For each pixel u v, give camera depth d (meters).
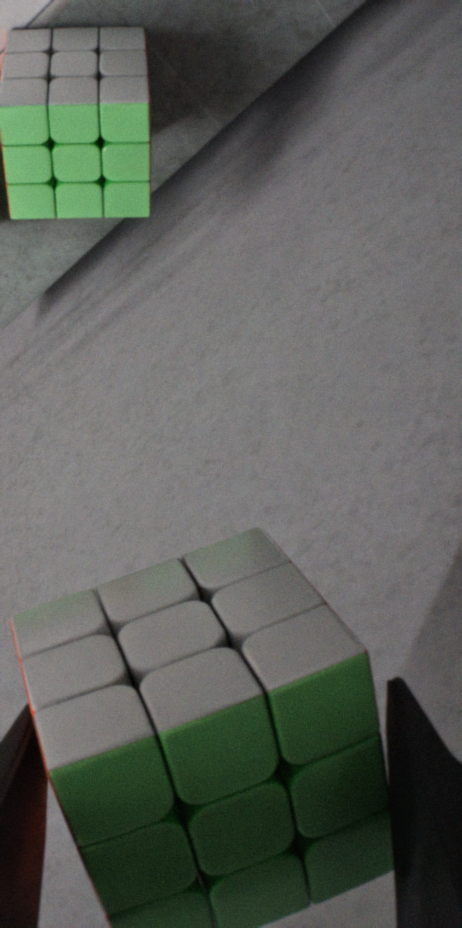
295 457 0.336
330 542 0.305
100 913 0.313
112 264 0.509
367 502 0.298
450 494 0.271
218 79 0.414
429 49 0.356
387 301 0.327
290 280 0.378
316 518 0.315
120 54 0.384
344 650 0.160
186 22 0.394
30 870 0.174
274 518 0.332
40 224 0.486
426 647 0.255
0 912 0.155
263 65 0.406
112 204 0.401
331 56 0.414
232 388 0.382
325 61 0.417
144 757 0.159
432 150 0.335
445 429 0.282
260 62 0.405
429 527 0.273
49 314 0.546
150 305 0.460
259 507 0.341
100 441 0.447
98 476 0.437
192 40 0.401
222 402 0.384
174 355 0.426
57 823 0.355
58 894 0.335
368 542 0.291
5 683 0.427
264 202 0.415
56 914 0.330
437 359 0.296
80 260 0.542
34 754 0.182
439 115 0.338
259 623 0.177
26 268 0.509
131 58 0.382
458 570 0.257
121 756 0.158
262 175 0.425
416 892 0.144
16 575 0.459
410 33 0.370
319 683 0.158
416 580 0.269
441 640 0.252
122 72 0.376
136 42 0.389
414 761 0.151
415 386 0.300
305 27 0.389
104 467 0.436
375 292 0.334
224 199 0.443
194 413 0.396
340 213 0.368
